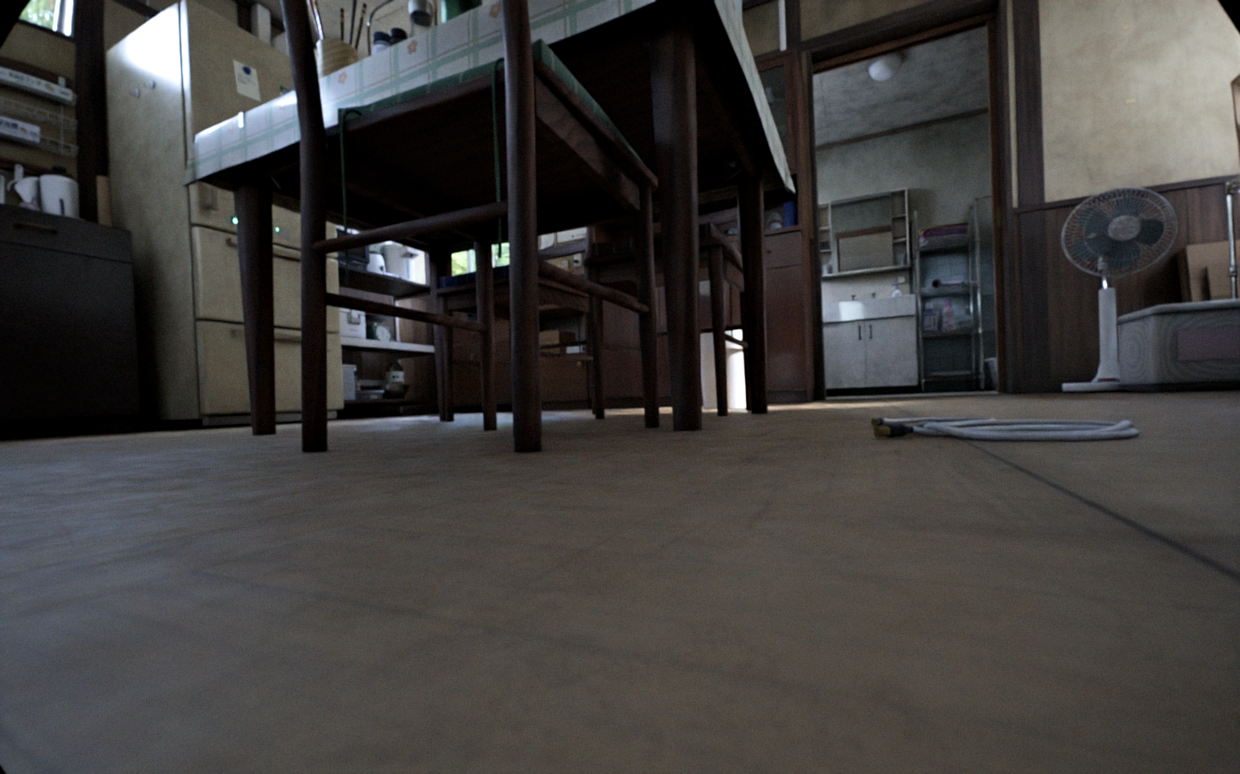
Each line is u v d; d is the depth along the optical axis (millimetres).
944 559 157
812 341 3010
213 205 2105
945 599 128
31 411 1859
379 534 218
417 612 133
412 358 4057
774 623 118
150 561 190
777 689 92
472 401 3673
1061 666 96
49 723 89
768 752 76
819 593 135
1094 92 2495
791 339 2655
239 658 111
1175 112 2374
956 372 4346
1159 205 2409
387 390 3369
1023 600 125
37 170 2193
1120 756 72
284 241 2421
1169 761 70
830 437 590
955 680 92
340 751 80
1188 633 106
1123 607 119
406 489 336
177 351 2188
